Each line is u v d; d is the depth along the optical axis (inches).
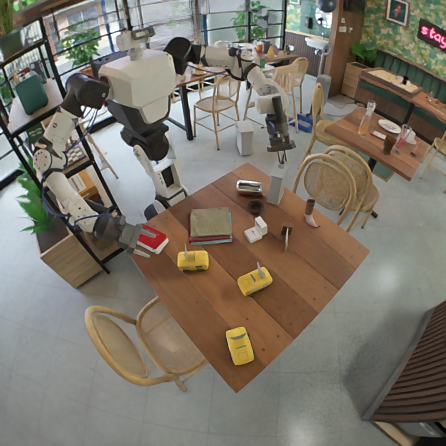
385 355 51.63
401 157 54.16
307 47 156.89
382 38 108.11
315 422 44.07
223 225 41.38
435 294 59.82
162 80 30.83
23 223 84.78
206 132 115.19
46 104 35.18
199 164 99.48
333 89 141.16
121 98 28.81
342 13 95.50
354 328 57.19
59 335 57.70
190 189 90.49
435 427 24.03
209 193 46.91
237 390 26.55
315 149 104.50
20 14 50.37
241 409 47.43
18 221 85.73
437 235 73.31
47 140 25.82
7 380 46.78
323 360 53.08
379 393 45.89
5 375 47.63
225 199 45.78
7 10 15.68
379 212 80.88
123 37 23.85
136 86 28.31
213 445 42.31
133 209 85.68
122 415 46.00
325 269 36.16
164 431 44.22
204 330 31.45
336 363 52.25
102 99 27.48
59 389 48.27
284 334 30.62
